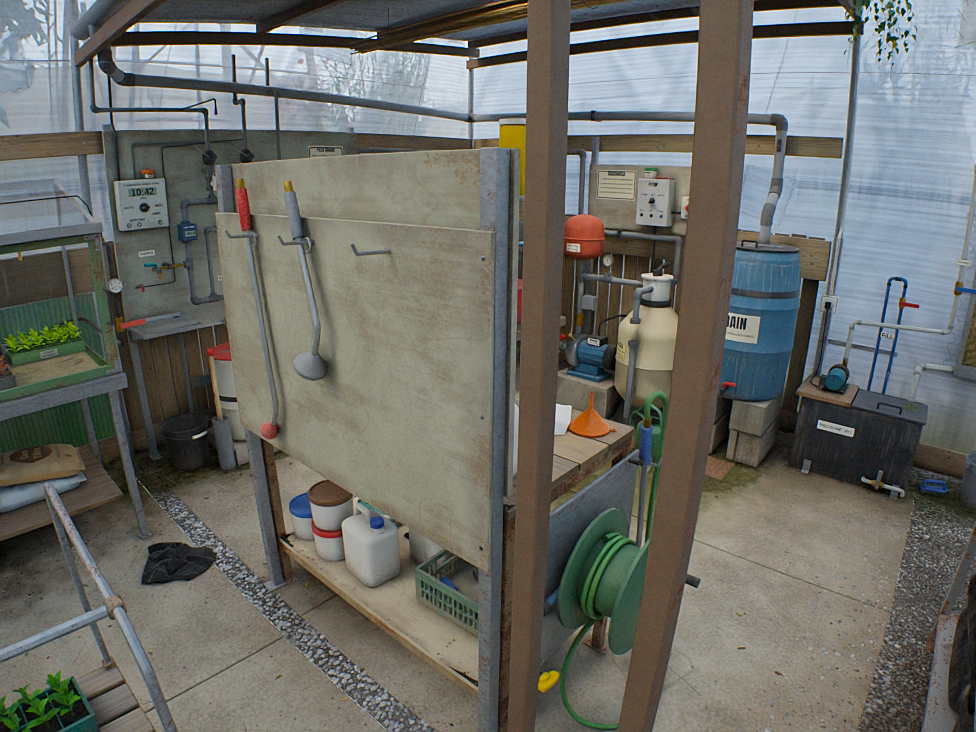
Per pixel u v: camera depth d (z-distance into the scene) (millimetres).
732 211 643
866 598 2086
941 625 1717
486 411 1149
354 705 1686
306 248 1452
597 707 1687
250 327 1771
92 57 2374
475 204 1113
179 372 3383
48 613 1930
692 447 728
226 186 1747
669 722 1618
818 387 3111
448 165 1136
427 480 1332
